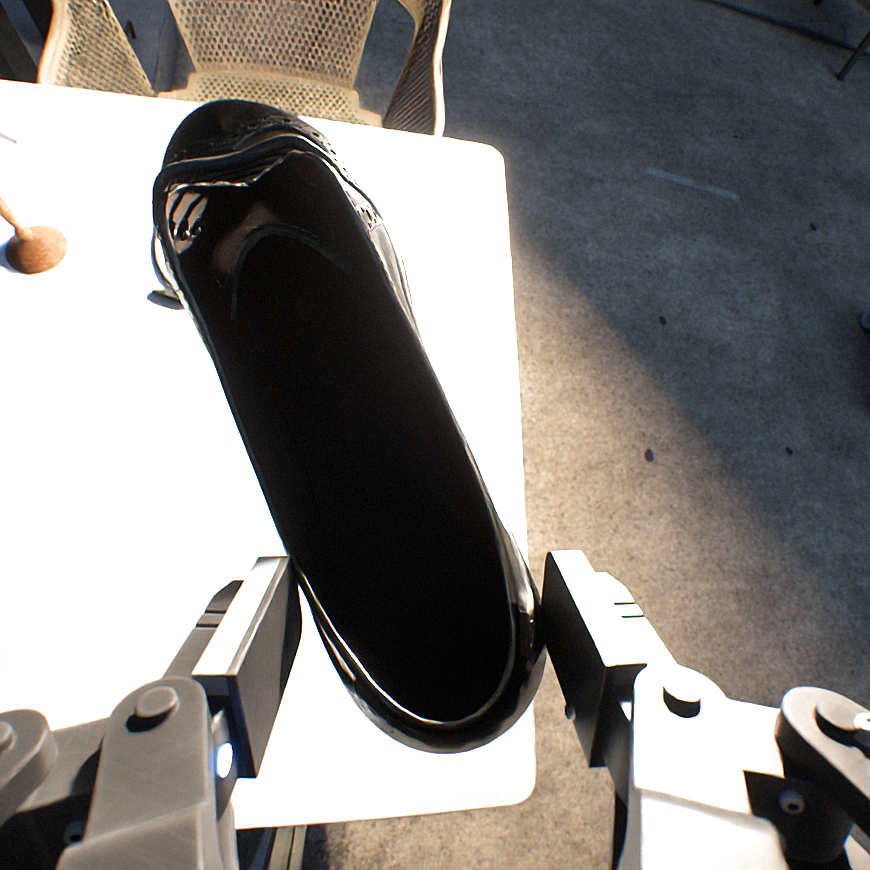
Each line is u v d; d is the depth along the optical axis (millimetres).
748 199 1812
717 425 1488
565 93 1762
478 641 140
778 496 1466
